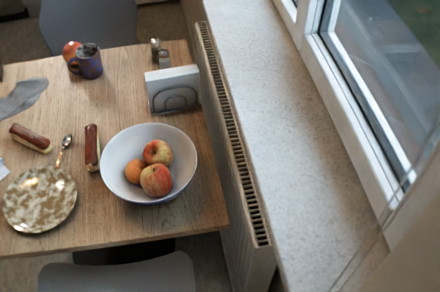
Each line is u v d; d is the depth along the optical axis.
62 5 1.656
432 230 0.426
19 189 1.045
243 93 0.978
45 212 1.009
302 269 0.712
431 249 0.430
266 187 0.819
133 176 1.020
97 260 1.694
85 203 1.034
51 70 1.346
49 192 1.046
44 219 0.995
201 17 2.046
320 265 0.716
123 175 1.054
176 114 1.221
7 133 1.177
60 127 1.191
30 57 2.533
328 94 0.873
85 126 1.149
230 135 1.160
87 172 1.093
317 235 0.753
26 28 2.732
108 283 1.194
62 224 0.996
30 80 1.296
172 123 1.200
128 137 1.086
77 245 0.962
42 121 1.206
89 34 1.783
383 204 0.697
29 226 0.978
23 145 1.149
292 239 0.749
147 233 0.985
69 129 1.186
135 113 1.224
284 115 0.936
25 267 1.678
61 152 1.119
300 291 0.687
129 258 1.699
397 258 0.509
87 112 1.227
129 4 1.720
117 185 1.020
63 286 1.170
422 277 0.452
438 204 0.411
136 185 1.048
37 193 1.043
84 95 1.272
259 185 0.823
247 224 1.002
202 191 1.059
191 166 1.041
